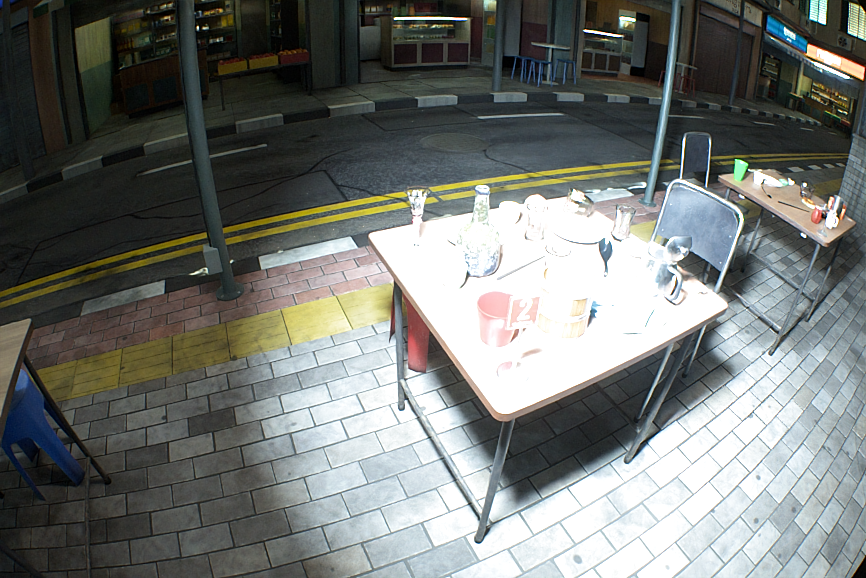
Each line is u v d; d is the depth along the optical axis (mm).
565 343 974
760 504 1261
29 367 981
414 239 1342
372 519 1366
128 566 1074
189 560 1152
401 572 1207
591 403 1784
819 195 4399
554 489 1455
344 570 1201
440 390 1860
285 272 2569
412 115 5557
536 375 895
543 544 1278
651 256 1078
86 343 1977
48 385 1695
